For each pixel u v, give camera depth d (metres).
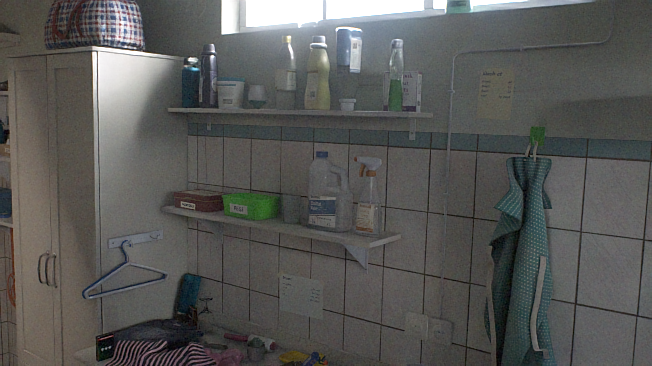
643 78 1.511
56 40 2.493
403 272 1.977
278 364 2.148
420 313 1.950
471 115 1.794
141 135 2.369
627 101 1.537
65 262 2.406
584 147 1.608
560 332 1.684
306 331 2.249
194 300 2.537
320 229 2.001
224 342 2.343
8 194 3.231
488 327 1.718
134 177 2.360
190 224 2.600
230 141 2.413
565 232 1.655
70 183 2.337
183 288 2.530
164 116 2.452
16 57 2.521
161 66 2.417
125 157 2.318
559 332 1.686
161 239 2.495
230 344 2.324
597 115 1.583
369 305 2.068
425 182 1.903
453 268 1.867
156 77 2.402
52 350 2.509
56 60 2.316
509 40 1.708
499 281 1.693
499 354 1.748
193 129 2.540
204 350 2.145
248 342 2.185
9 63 2.540
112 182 2.281
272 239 2.316
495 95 1.743
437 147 1.868
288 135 2.228
